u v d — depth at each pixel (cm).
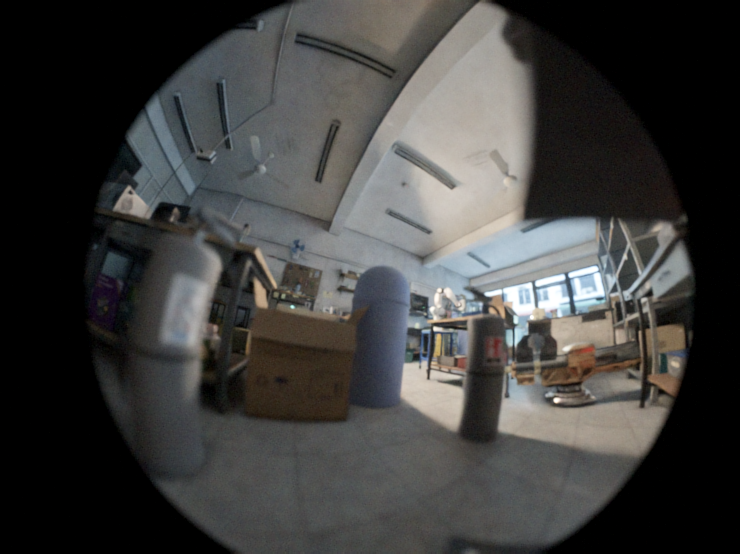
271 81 81.2
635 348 39.3
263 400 53.4
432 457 44.5
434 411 90.2
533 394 99.5
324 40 50.5
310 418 61.4
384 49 66.5
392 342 106.4
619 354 48.3
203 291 27.0
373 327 106.0
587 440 25.8
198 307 25.5
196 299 24.8
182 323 20.7
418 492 27.4
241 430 37.0
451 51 53.2
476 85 89.5
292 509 15.7
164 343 15.9
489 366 62.5
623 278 82.3
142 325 12.3
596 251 240.3
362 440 54.3
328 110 135.1
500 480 26.5
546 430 45.9
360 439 54.9
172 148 92.5
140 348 11.0
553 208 17.0
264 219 295.7
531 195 16.5
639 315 35.1
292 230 326.4
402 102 111.4
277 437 42.1
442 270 545.5
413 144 182.6
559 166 11.0
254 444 33.3
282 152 188.3
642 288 30.7
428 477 33.7
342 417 68.9
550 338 90.2
